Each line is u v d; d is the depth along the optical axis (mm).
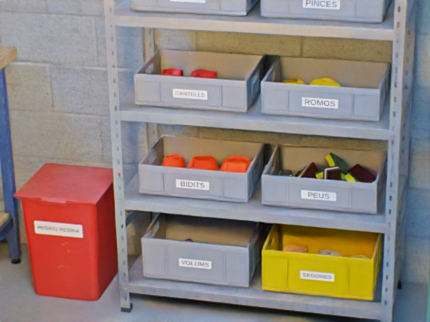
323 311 4166
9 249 4728
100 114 4591
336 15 3797
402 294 4459
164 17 3897
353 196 4028
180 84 4028
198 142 4417
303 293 4216
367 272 4128
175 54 4304
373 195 4009
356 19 3781
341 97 3901
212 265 4271
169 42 4402
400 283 4494
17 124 4700
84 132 4639
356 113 3909
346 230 4405
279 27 3803
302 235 4456
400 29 3703
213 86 3999
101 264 4433
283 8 3835
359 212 4054
